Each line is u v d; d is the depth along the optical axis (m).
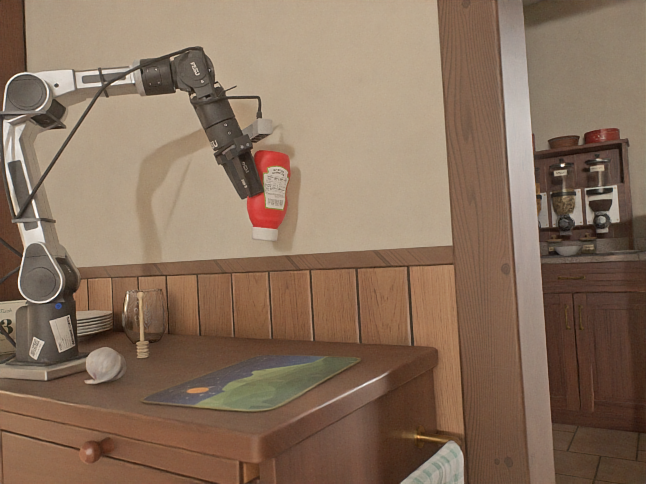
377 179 0.916
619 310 2.650
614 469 2.257
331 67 0.966
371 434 0.663
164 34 1.206
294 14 1.011
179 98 1.180
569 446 2.545
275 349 0.901
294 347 0.911
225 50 1.106
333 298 0.957
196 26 1.151
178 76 0.852
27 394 0.670
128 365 0.828
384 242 0.909
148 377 0.730
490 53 0.801
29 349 0.802
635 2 3.163
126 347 1.015
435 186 0.860
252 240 1.067
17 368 0.770
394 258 0.891
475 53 0.813
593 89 3.284
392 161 0.901
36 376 0.748
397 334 0.890
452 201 0.833
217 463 0.503
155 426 0.537
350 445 0.618
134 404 0.591
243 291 1.072
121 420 0.566
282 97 1.026
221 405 0.562
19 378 0.764
